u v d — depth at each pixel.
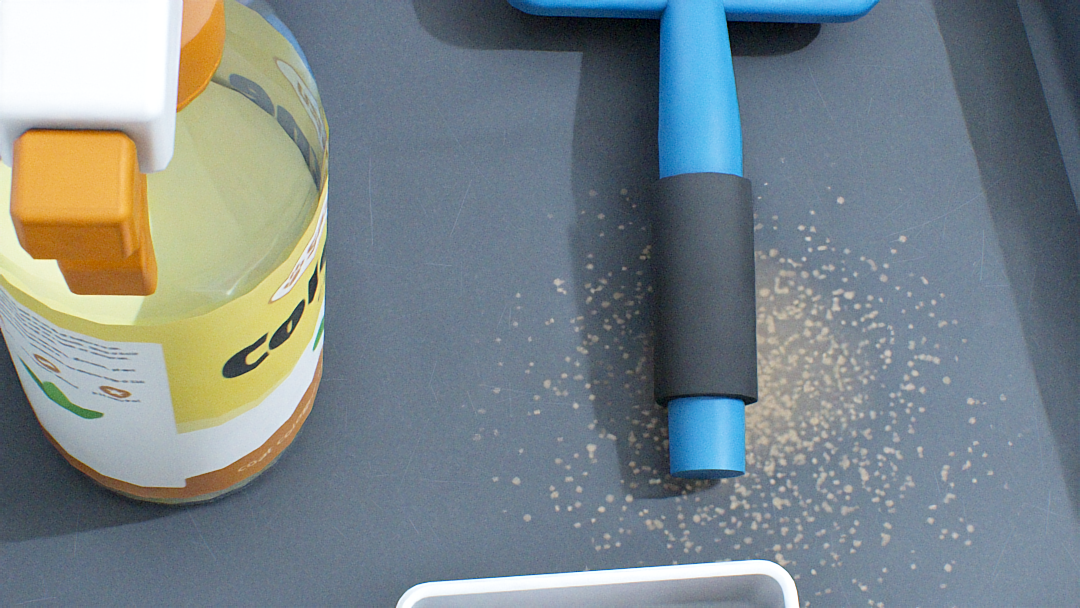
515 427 0.544
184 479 0.500
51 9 0.303
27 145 0.299
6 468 0.528
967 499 0.550
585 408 0.548
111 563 0.523
